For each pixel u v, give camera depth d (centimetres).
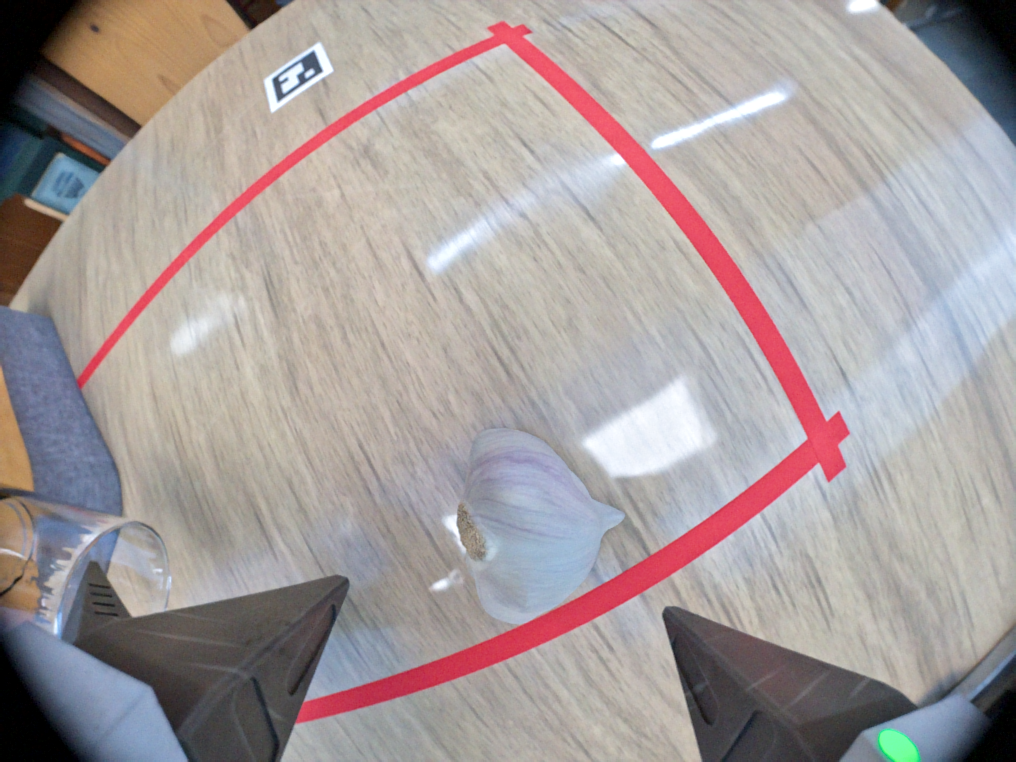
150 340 20.3
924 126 15.7
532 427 16.7
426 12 20.9
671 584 15.2
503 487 11.2
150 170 23.0
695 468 15.7
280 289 19.0
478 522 11.9
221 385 18.9
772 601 14.4
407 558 16.6
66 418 18.1
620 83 18.2
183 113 23.5
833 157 16.3
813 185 16.3
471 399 17.1
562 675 15.2
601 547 15.8
